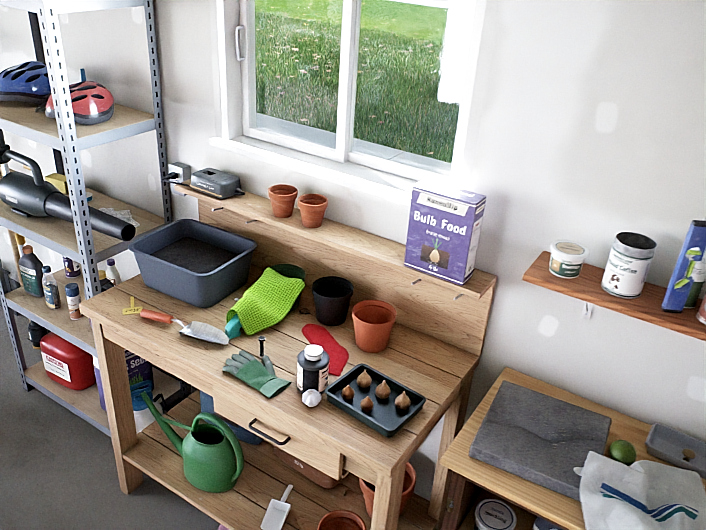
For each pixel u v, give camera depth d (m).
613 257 1.481
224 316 2.025
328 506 2.218
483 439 1.573
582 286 1.532
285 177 2.103
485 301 1.831
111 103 2.229
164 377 2.950
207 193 2.162
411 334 2.000
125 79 2.355
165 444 2.425
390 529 1.700
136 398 2.527
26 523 2.336
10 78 2.242
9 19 2.608
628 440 1.655
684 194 1.448
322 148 2.060
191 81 2.172
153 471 2.307
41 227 2.385
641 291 1.504
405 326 2.037
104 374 2.191
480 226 1.701
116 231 2.210
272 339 1.932
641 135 1.450
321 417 1.646
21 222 2.411
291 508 2.201
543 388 1.821
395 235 1.945
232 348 1.880
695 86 1.354
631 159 1.482
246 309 1.894
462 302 1.877
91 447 2.678
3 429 2.737
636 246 1.519
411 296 1.975
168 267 2.020
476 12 1.549
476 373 1.978
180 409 2.598
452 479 1.627
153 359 1.982
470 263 1.728
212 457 2.171
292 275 2.115
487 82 1.601
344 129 1.983
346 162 2.054
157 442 2.432
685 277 1.449
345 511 2.036
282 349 1.891
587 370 1.759
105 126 2.159
